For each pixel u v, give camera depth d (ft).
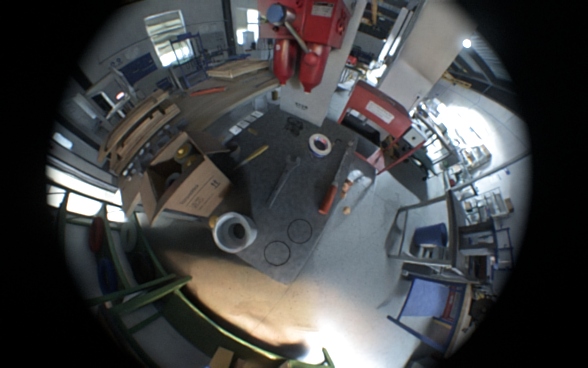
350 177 4.349
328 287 2.468
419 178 5.021
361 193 4.069
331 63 1.001
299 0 0.244
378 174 4.496
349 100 2.971
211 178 0.892
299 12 0.345
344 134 2.008
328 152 1.604
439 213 3.931
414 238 2.686
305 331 1.627
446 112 9.217
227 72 1.727
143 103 0.914
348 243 3.176
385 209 3.832
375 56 19.308
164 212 1.223
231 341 0.941
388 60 2.374
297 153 1.661
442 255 2.139
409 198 4.208
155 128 1.059
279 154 1.621
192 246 2.570
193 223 2.919
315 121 1.959
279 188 1.366
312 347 1.227
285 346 1.253
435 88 11.794
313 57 0.576
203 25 5.627
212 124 1.477
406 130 2.501
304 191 1.407
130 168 0.735
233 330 1.402
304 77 0.982
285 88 1.682
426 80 1.579
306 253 1.077
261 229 1.154
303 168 1.555
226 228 0.983
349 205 3.801
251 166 1.490
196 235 2.766
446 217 3.812
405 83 2.247
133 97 1.185
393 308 1.738
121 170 0.692
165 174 0.804
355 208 3.765
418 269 2.455
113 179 2.294
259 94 1.946
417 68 1.531
